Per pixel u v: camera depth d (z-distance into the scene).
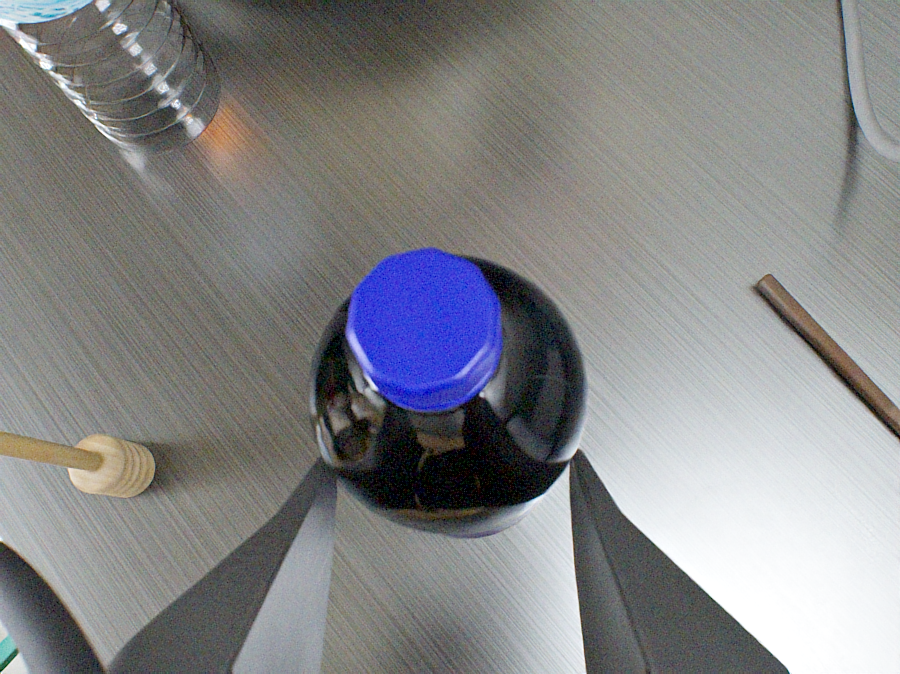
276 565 0.138
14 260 0.304
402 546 0.263
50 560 0.269
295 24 0.329
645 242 0.290
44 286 0.300
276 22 0.330
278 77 0.321
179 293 0.295
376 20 0.327
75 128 0.320
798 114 0.302
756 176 0.295
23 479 0.278
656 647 0.115
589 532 0.152
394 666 0.252
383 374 0.110
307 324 0.289
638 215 0.294
